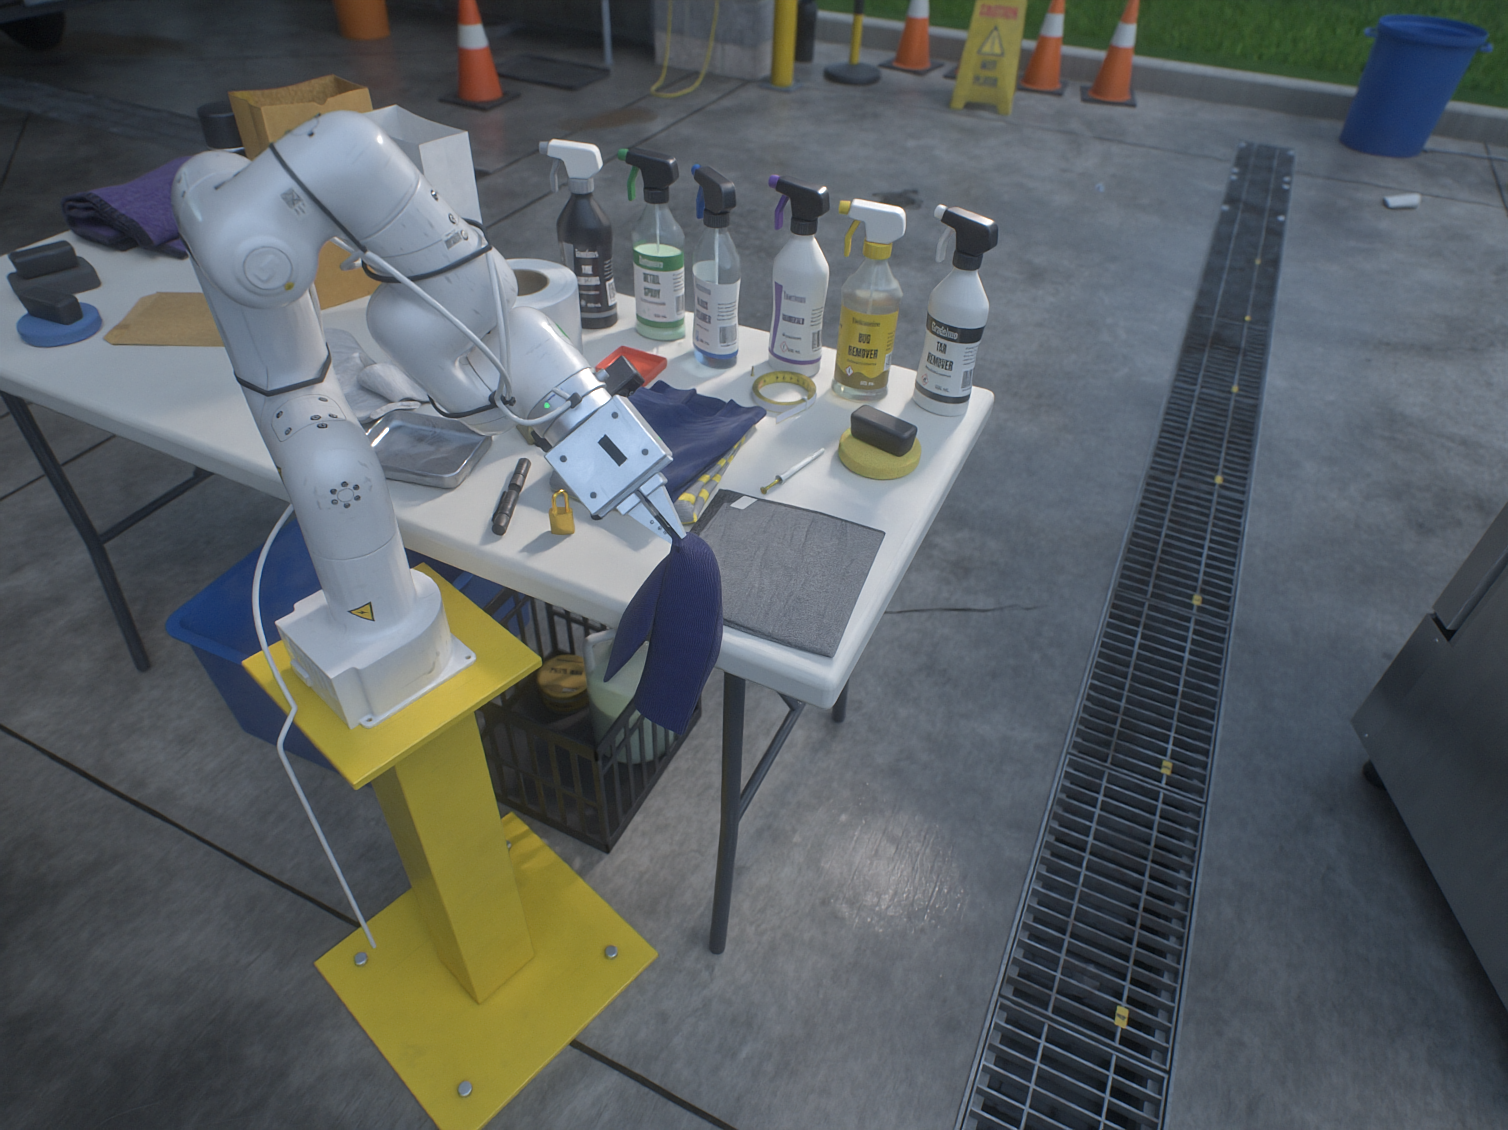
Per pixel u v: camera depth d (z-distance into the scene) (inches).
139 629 75.27
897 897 60.28
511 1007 53.80
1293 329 120.57
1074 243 138.52
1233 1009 55.67
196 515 85.97
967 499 91.64
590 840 61.65
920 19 199.63
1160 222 145.71
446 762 41.30
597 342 53.33
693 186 150.28
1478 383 111.61
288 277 26.50
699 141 166.35
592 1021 53.90
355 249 28.04
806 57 206.14
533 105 178.50
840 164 159.97
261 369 32.71
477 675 38.22
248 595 65.88
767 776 66.81
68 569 80.14
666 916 58.77
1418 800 60.54
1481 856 55.10
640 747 61.13
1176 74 195.09
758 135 169.78
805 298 48.10
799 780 66.66
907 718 71.17
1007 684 74.07
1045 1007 63.40
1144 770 68.91
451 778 42.10
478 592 67.95
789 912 59.26
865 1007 55.05
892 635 77.60
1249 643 78.33
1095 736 70.79
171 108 170.88
